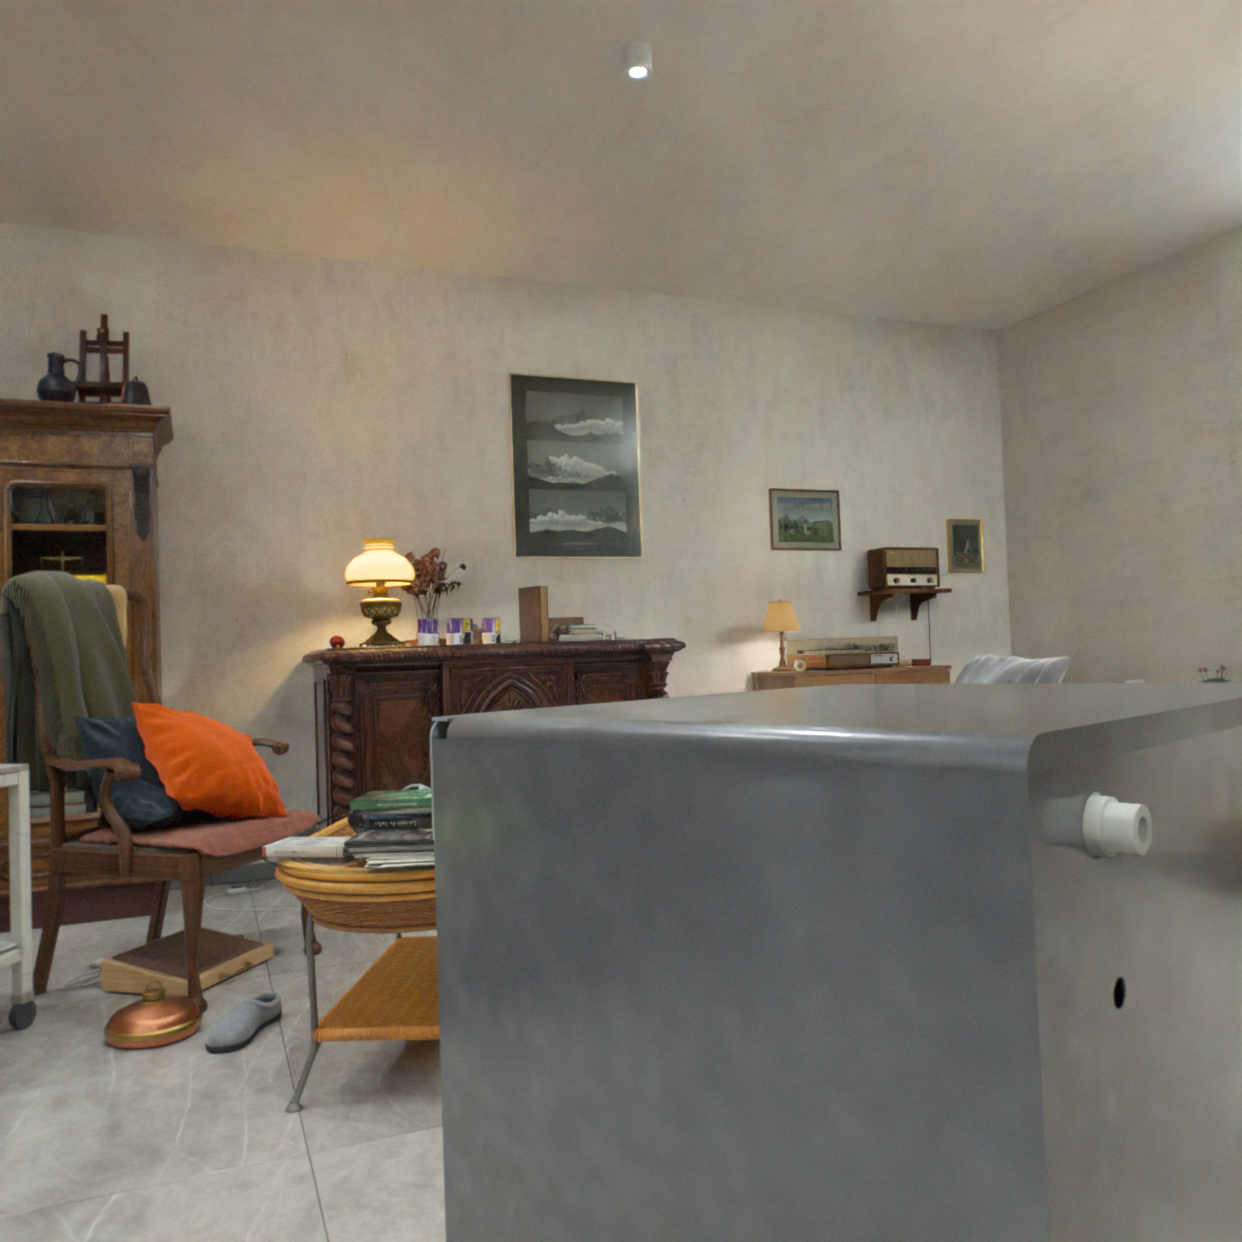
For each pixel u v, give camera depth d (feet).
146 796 9.580
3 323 13.397
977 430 19.369
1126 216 14.510
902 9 9.591
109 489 12.419
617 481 16.517
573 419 16.274
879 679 16.581
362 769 13.137
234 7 9.221
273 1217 5.547
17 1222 5.587
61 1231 5.482
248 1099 7.069
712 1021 2.169
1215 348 15.437
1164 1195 1.986
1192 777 2.194
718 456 17.275
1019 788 1.685
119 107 10.792
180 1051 7.998
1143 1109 1.936
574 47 10.009
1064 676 18.270
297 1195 5.768
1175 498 16.122
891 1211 1.861
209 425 14.289
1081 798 1.812
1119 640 17.161
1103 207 14.178
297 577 14.648
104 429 12.423
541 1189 2.583
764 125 11.631
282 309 14.719
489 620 14.065
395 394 15.278
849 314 18.385
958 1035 1.765
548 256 15.228
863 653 16.557
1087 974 1.796
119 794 9.450
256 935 11.360
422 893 6.576
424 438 15.415
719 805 2.152
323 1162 6.139
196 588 14.142
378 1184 5.858
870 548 18.352
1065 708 2.286
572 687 14.064
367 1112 6.799
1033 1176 1.671
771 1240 2.059
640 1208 2.328
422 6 9.300
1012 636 19.419
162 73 10.204
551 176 12.688
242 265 14.539
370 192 12.949
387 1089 7.153
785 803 2.028
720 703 3.010
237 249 14.522
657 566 16.770
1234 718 2.400
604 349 16.573
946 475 19.053
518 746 2.641
